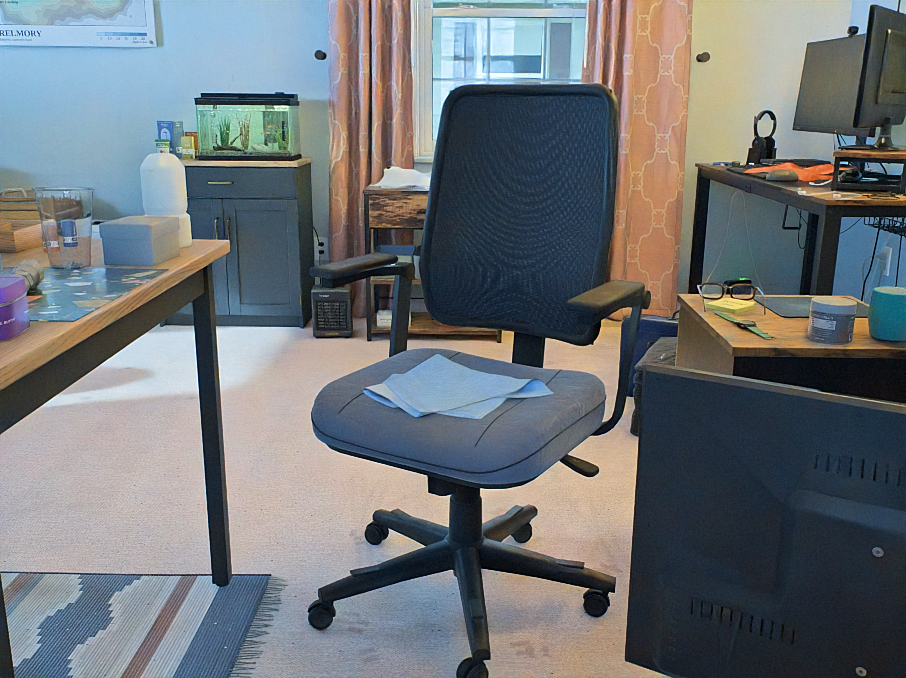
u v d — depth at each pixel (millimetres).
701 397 1408
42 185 4308
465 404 1651
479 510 1825
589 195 1780
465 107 1907
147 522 2215
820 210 2655
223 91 4173
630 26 3899
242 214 3958
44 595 1880
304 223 4092
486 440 1524
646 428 1471
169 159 1636
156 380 3332
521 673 1640
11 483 2435
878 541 1291
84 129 4234
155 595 1881
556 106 1829
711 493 1435
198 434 2797
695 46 4073
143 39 4098
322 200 4296
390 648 1712
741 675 1454
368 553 2069
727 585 1452
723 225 4284
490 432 1542
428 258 1943
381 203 3729
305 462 2586
